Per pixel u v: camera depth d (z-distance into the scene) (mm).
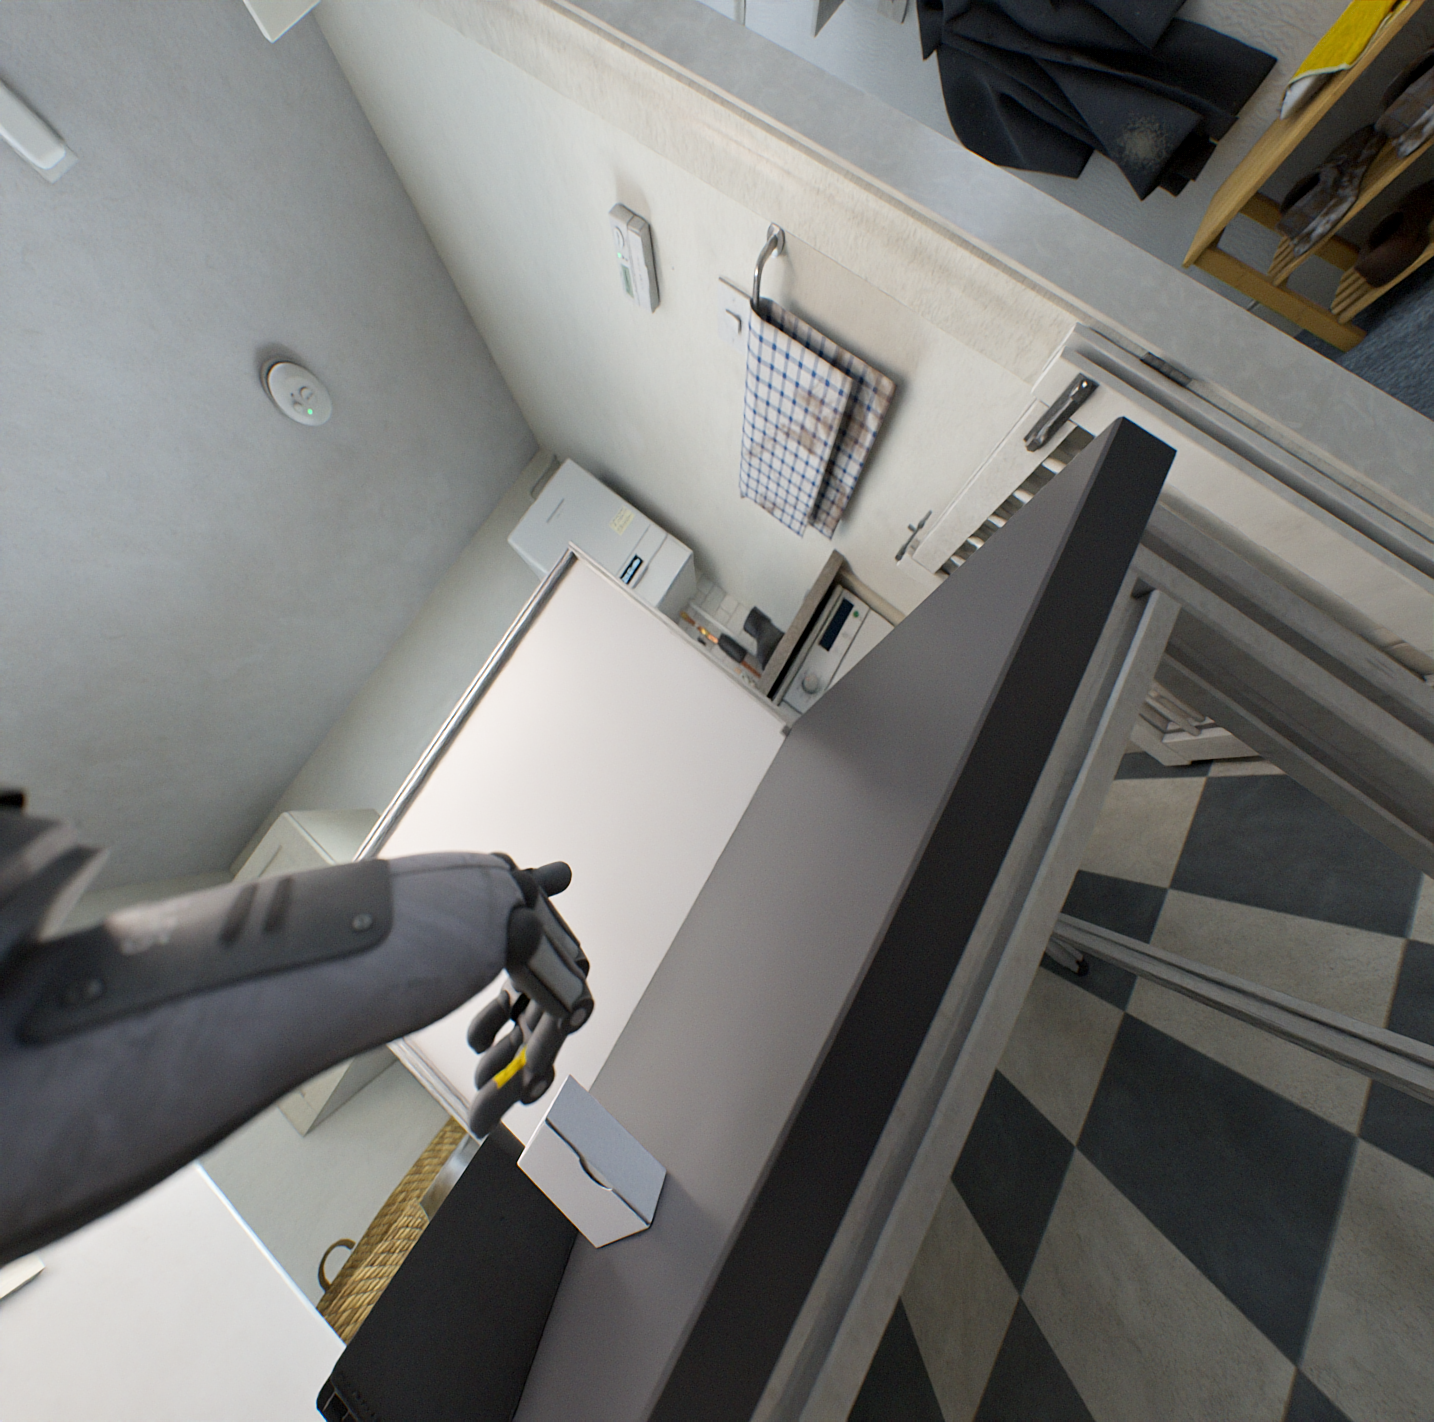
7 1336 360
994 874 113
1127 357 395
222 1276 463
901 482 709
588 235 736
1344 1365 322
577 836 759
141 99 651
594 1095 567
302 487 1091
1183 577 138
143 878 1207
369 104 835
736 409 832
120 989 51
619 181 621
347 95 831
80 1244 419
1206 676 154
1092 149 968
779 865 266
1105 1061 584
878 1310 104
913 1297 653
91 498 799
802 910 178
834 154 442
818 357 564
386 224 980
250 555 1064
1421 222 716
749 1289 97
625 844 756
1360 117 757
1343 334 804
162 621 976
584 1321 156
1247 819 576
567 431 1435
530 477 1715
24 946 51
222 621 1079
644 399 1006
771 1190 100
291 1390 436
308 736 1456
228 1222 497
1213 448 377
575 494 1373
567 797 772
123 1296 413
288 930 65
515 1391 177
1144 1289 439
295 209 846
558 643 824
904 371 567
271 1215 876
